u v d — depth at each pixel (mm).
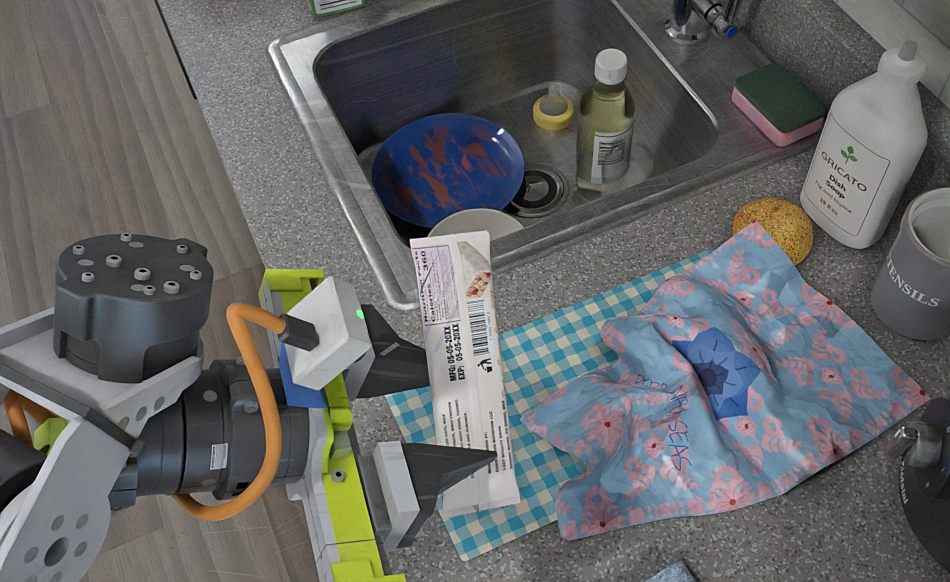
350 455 459
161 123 2340
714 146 971
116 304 372
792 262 868
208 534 1727
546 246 910
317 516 434
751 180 945
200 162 2257
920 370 814
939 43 844
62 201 2213
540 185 1177
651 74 1083
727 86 1018
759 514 751
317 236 939
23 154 2309
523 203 1166
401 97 1199
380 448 454
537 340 854
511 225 1087
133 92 2410
